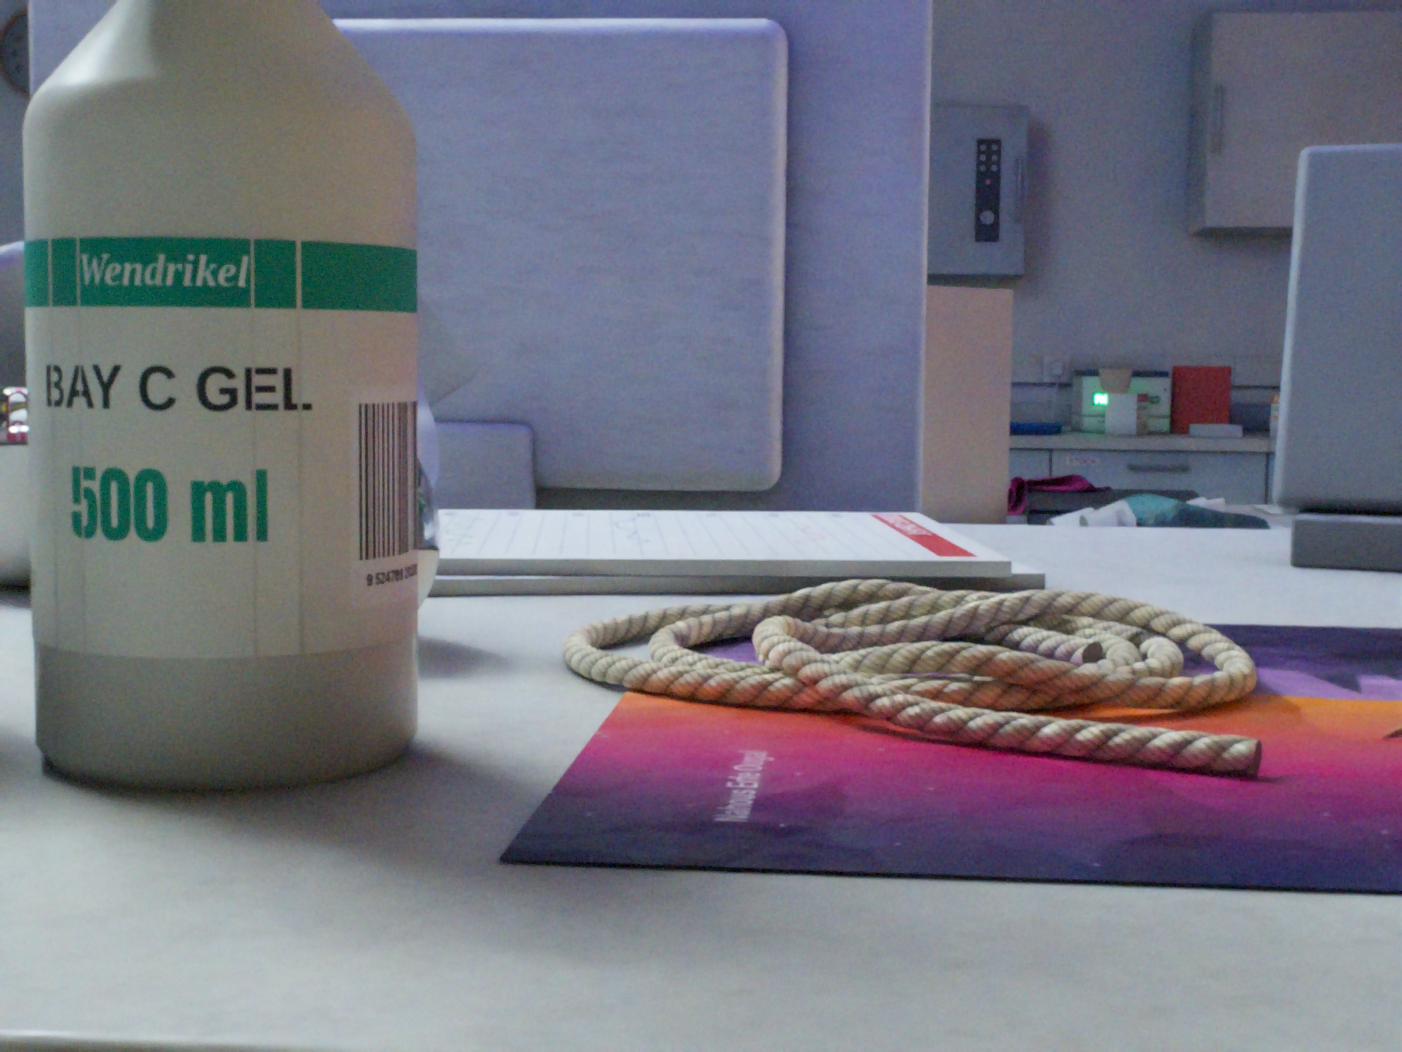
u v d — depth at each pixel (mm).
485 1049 228
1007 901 291
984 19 6009
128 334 347
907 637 523
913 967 259
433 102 1015
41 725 370
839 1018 239
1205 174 5696
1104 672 435
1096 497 2772
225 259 346
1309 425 770
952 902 290
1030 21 5998
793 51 1034
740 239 1010
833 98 1034
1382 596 667
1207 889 299
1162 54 5974
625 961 260
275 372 351
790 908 286
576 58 1008
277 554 354
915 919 281
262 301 349
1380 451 757
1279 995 250
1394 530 739
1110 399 5609
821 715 433
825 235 1041
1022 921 281
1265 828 334
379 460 368
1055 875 302
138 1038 230
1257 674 495
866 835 326
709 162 1008
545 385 1024
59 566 359
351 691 366
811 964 260
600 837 323
